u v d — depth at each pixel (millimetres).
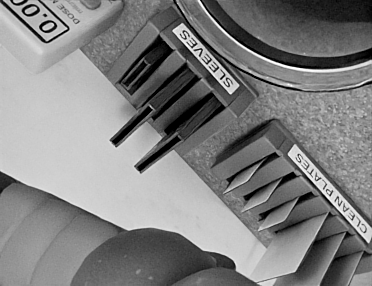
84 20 361
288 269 344
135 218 420
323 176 374
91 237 57
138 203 427
